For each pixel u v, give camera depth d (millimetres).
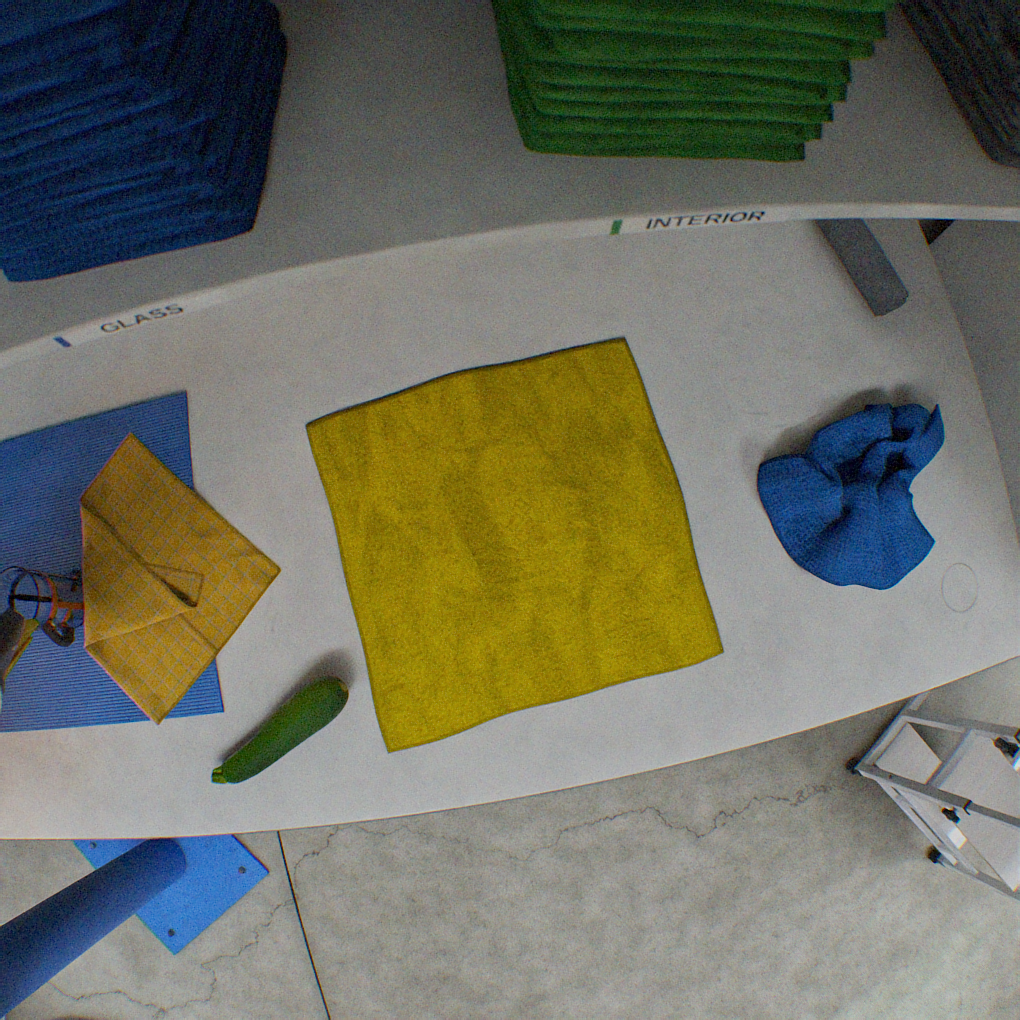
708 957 1528
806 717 778
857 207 395
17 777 750
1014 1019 1473
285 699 776
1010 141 379
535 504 811
